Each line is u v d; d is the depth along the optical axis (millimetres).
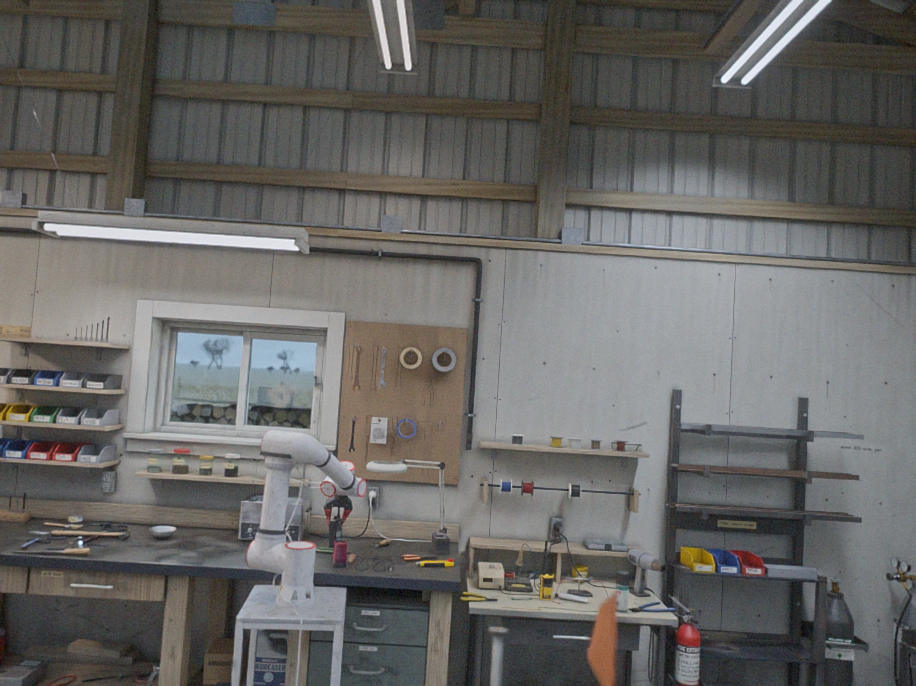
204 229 3173
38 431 3609
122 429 3616
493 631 1841
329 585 3121
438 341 3642
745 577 3345
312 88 3925
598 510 3632
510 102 3900
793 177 3953
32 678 3117
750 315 3702
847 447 3670
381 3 2952
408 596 3078
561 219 3727
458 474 3631
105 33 3931
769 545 3637
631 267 3706
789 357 3693
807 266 3709
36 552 2896
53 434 3609
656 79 3959
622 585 3061
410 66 3480
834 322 3707
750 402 3676
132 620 3564
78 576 2893
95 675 3270
